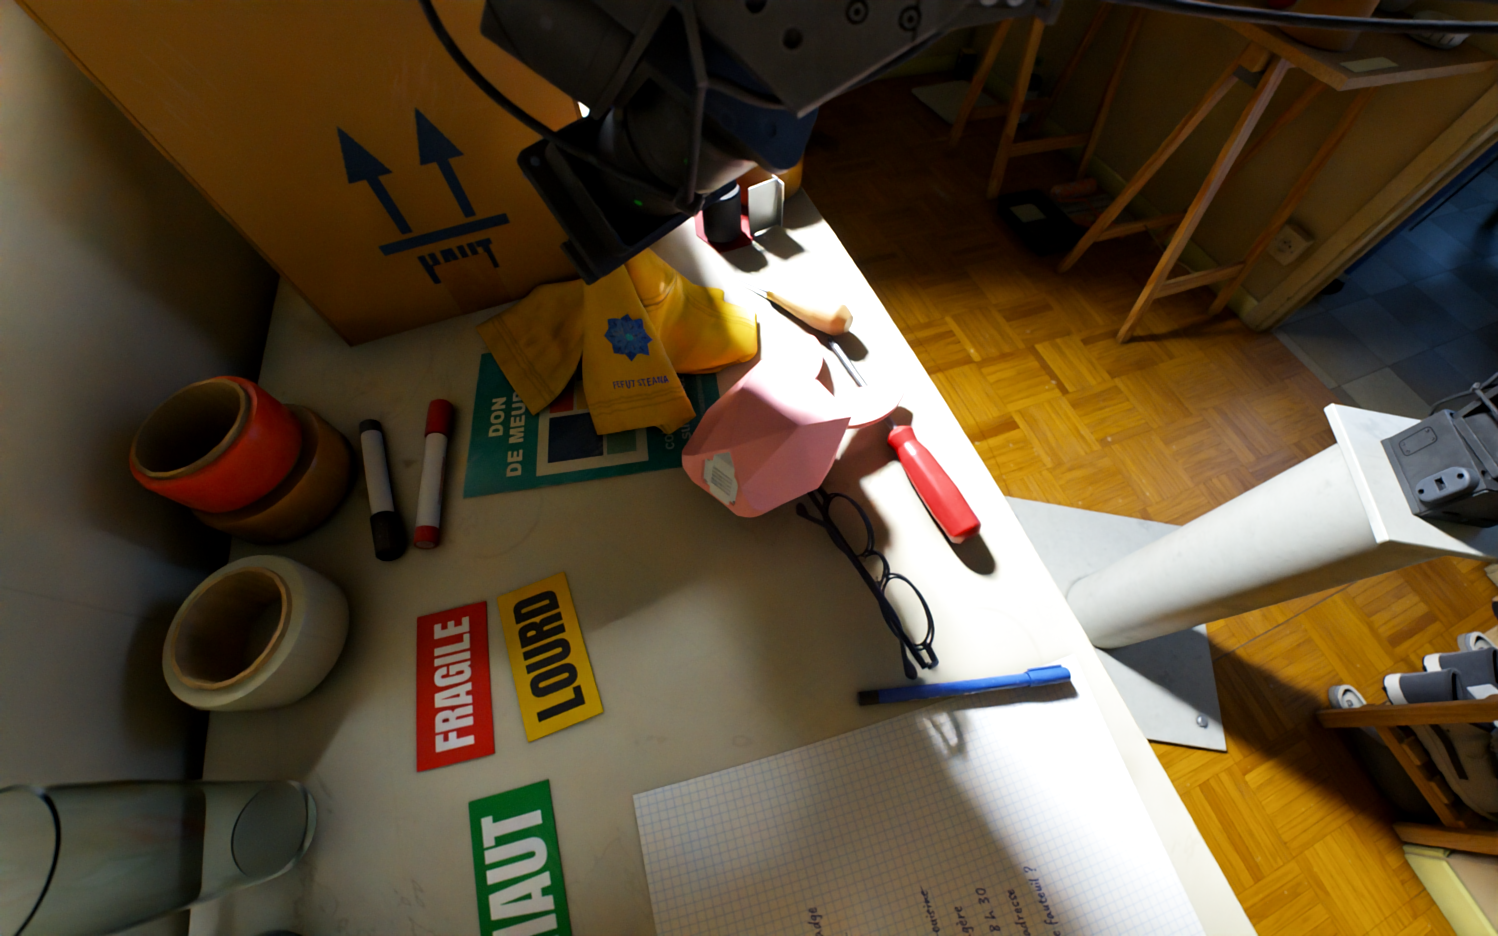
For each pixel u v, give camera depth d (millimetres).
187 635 293
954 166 1877
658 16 151
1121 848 273
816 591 350
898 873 270
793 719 312
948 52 2204
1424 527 465
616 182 236
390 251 401
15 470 253
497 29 156
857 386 433
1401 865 829
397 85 310
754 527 373
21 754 221
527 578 355
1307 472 574
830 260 508
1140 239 1684
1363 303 1549
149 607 307
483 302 474
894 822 283
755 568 358
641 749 304
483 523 375
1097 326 1482
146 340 357
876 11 139
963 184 1821
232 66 271
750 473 317
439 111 332
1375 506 478
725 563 360
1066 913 259
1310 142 1203
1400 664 1003
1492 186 1925
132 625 293
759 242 522
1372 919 792
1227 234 1472
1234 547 664
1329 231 1226
